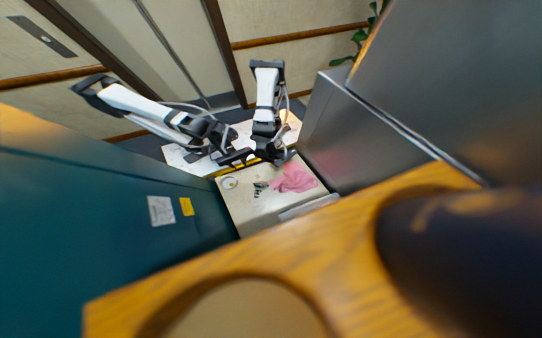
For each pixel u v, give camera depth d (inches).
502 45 5.06
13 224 4.97
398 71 8.06
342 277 5.32
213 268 5.46
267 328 3.02
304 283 5.24
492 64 5.43
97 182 8.26
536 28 4.45
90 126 60.45
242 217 23.32
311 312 4.43
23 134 6.56
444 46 6.19
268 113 16.17
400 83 8.27
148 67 52.58
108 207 8.05
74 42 37.79
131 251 7.87
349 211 6.50
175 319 4.78
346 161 16.83
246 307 3.61
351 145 14.58
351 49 71.41
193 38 49.47
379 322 4.74
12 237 4.82
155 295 5.07
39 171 6.31
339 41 64.98
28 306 4.41
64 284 5.25
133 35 43.75
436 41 6.30
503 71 5.31
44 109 49.13
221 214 22.22
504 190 3.42
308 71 74.65
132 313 4.85
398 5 6.72
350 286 5.20
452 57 6.16
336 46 66.82
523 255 2.27
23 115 6.95
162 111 14.26
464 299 2.88
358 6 54.23
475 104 6.29
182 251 11.12
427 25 6.29
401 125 9.54
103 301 5.00
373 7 50.67
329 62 68.11
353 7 53.93
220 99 77.12
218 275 5.35
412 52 7.15
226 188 24.25
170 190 13.99
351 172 17.14
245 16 45.23
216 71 62.65
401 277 4.67
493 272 2.50
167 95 64.80
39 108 48.37
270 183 26.16
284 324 3.26
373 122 10.99
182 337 2.93
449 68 6.39
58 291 5.05
